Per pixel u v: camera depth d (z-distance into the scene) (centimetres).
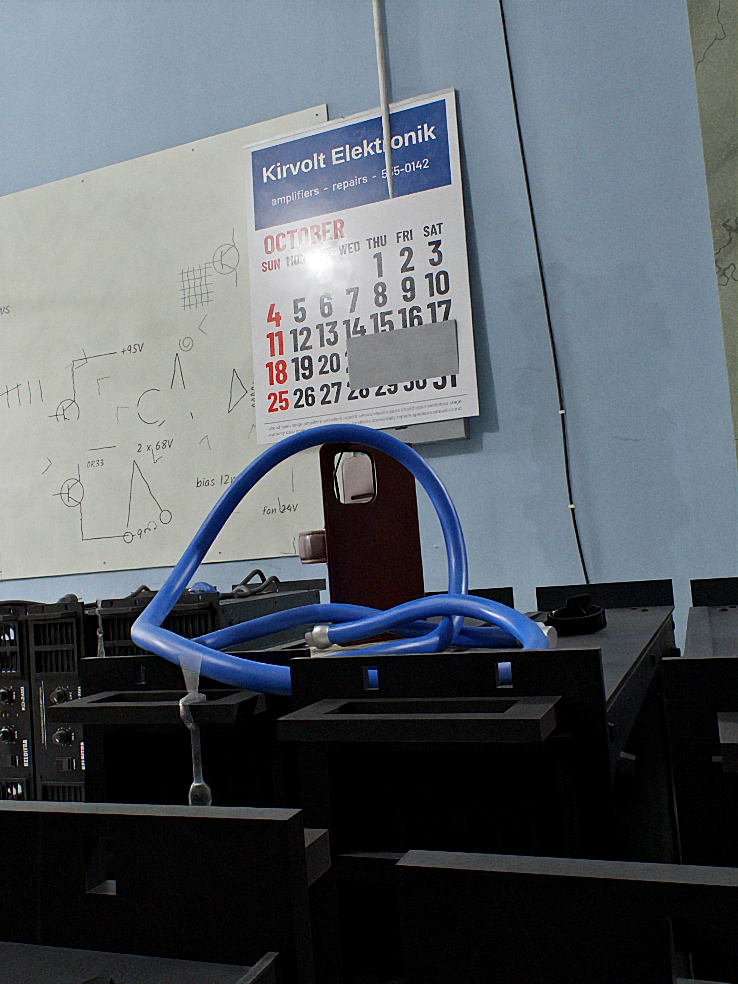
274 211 250.7
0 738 181.9
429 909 12.1
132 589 266.7
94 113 278.7
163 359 264.8
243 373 254.4
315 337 242.3
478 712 35.6
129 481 267.7
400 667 37.7
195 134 264.4
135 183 271.0
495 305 228.4
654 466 212.4
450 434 226.1
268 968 14.3
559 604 86.9
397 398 231.6
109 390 271.7
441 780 37.5
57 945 16.4
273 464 65.7
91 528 272.2
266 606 184.0
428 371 228.9
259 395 247.2
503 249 228.2
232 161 258.4
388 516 68.0
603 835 34.3
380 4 243.6
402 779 37.9
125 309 270.6
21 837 16.8
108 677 47.6
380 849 38.5
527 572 222.8
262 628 63.2
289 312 246.0
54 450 278.7
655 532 211.8
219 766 45.7
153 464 264.7
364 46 244.9
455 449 230.9
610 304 217.7
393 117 239.3
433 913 12.1
